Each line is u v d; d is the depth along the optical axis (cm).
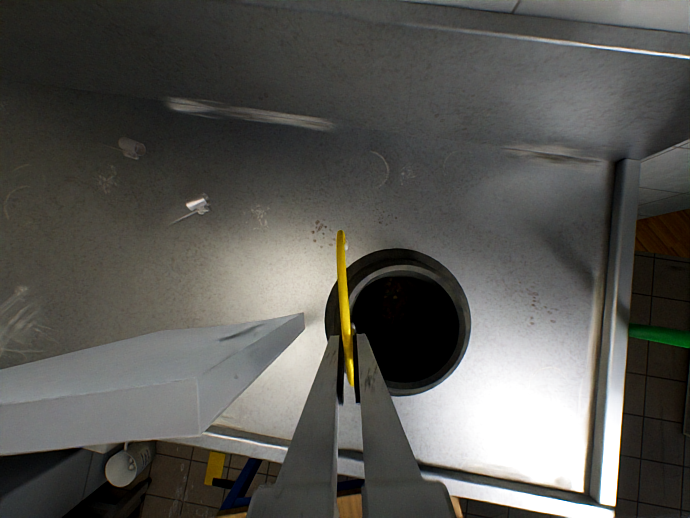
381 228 46.6
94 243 48.0
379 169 47.6
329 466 6.7
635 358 126.8
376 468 6.6
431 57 31.8
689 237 130.8
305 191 47.6
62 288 47.4
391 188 47.2
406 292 107.8
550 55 29.2
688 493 121.2
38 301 47.4
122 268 47.4
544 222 45.9
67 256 47.9
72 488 104.3
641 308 128.6
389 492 5.9
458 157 47.3
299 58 35.1
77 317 46.9
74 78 47.4
